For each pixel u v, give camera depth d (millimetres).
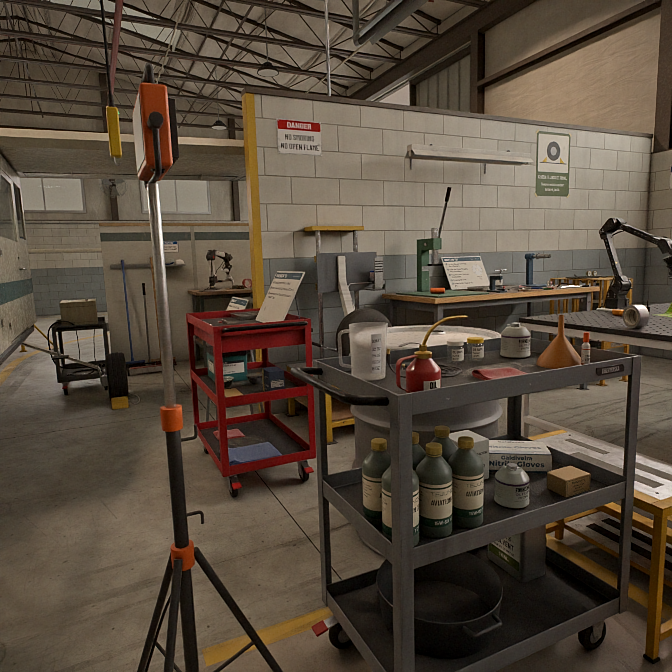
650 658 1486
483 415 1958
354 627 1469
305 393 2687
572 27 6466
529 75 7146
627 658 1504
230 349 2522
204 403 4412
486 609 1521
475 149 4158
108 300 5953
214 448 2931
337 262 3906
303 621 1701
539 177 4920
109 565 2057
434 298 3629
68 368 4950
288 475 2869
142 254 6052
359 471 1595
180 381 5277
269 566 2016
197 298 6384
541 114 7020
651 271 5680
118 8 7105
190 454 3235
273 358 3976
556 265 5155
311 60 10698
